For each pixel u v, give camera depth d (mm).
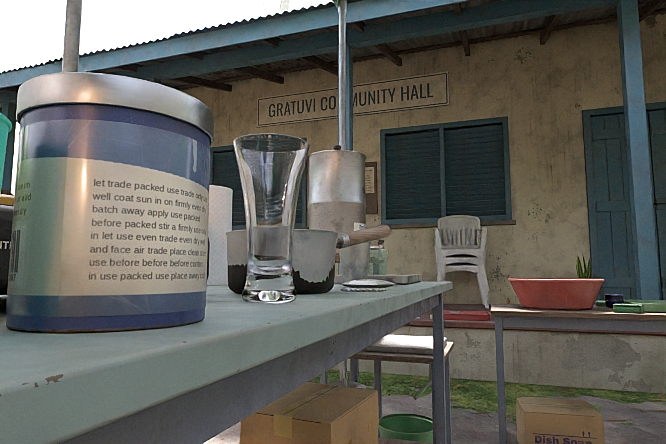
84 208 225
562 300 1901
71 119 229
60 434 136
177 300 247
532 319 1906
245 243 607
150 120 242
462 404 2700
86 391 145
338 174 1764
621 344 3047
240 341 233
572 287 1879
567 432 1878
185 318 252
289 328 289
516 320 1926
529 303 1996
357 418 1109
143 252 234
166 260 242
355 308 427
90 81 230
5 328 241
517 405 2096
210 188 1057
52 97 230
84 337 207
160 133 245
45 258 223
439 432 1369
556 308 1919
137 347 179
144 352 171
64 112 230
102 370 151
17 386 125
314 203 1790
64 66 1336
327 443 978
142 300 232
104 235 226
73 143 228
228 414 292
